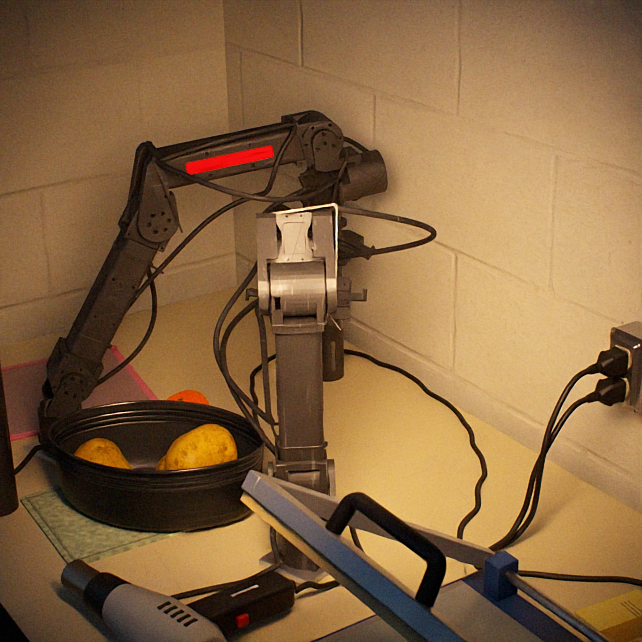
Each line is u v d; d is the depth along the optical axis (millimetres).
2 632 2541
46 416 1864
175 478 1645
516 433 1943
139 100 2340
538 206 1783
